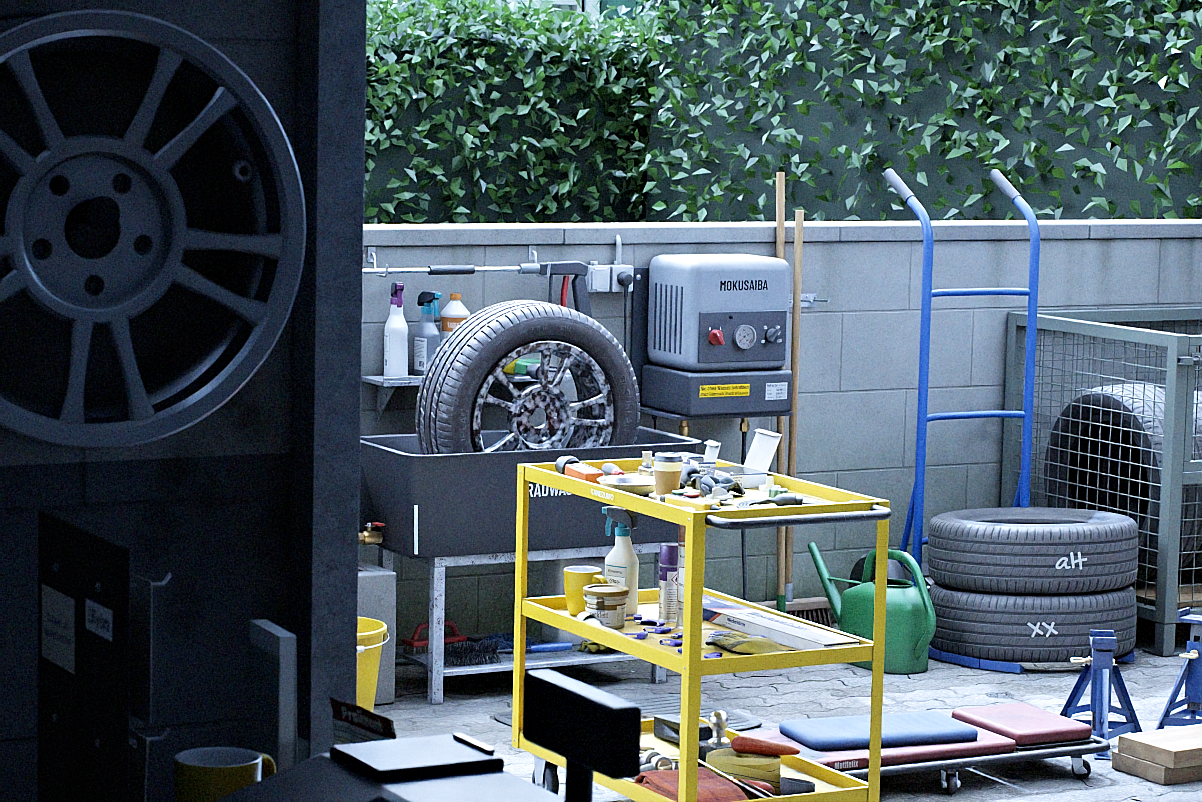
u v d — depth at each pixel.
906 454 9.494
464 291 8.668
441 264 8.623
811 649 6.503
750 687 8.429
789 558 9.241
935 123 14.262
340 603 3.304
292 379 3.312
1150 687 8.563
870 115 14.688
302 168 3.267
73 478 3.205
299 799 2.580
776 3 15.425
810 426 9.305
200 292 3.057
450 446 8.125
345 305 3.267
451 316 8.542
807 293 9.244
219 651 3.310
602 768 2.397
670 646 6.659
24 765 3.214
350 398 3.282
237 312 3.074
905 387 9.463
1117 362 9.164
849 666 8.750
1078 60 13.335
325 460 3.276
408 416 8.625
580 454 8.203
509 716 7.950
